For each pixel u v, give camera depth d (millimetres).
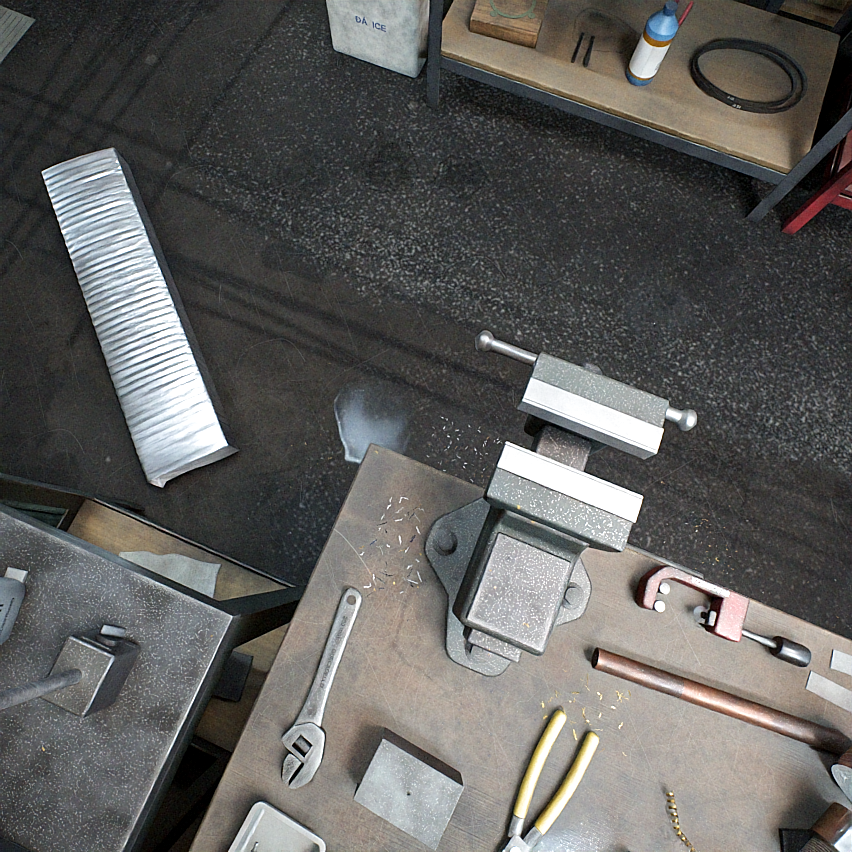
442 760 581
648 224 1734
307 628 611
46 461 1513
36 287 1643
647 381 1603
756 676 607
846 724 596
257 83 1843
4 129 1780
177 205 1721
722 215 1747
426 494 650
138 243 1581
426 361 1606
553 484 477
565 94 1595
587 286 1676
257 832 560
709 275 1693
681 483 1529
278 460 1525
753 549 1488
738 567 1475
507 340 1627
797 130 1570
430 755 578
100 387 1569
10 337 1602
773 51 1615
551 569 508
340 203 1733
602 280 1682
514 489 480
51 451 1520
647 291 1675
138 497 1493
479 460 1535
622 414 494
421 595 622
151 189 1734
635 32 1648
